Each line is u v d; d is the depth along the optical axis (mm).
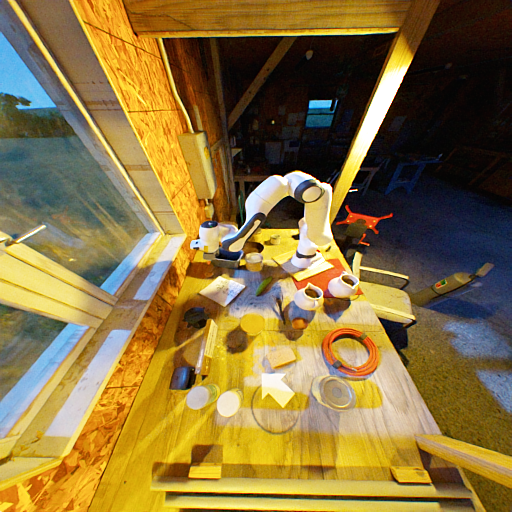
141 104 686
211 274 1101
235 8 593
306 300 834
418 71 3157
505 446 1149
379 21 612
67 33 458
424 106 5639
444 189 4588
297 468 521
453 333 1716
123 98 594
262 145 6636
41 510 372
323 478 506
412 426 586
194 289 1032
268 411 618
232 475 512
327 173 5742
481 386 1393
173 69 944
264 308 932
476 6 1014
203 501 468
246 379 691
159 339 820
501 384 1402
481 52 2613
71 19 440
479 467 402
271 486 482
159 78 810
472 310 1904
